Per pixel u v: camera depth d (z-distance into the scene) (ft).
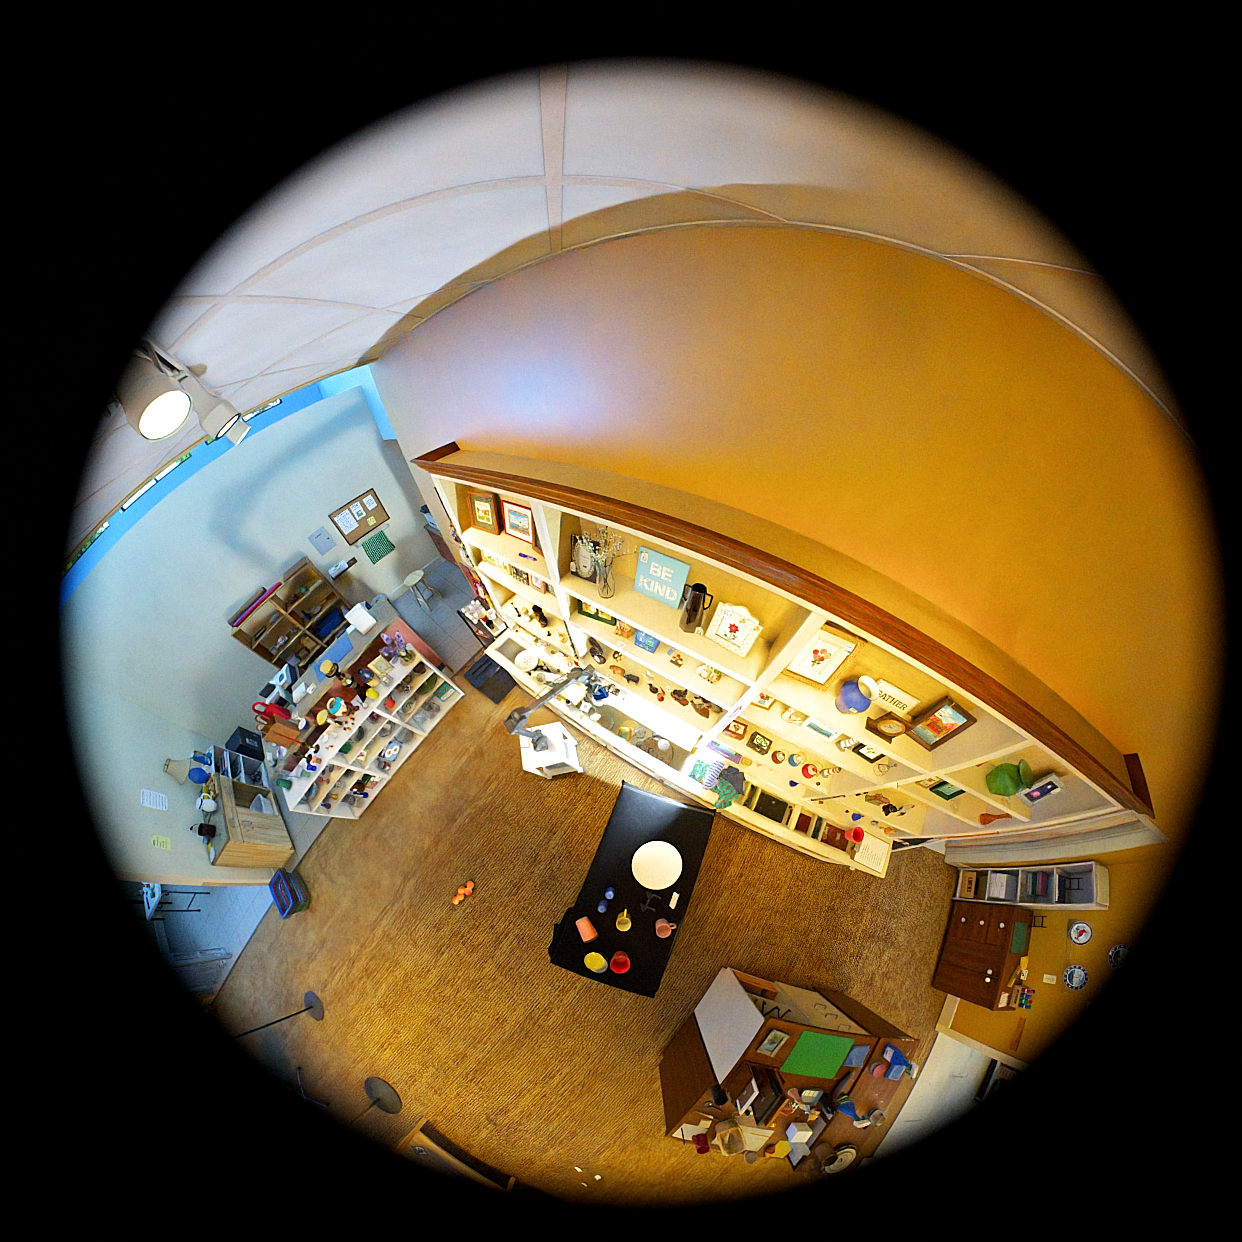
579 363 1.898
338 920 3.229
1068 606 0.832
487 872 5.350
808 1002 2.646
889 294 0.601
